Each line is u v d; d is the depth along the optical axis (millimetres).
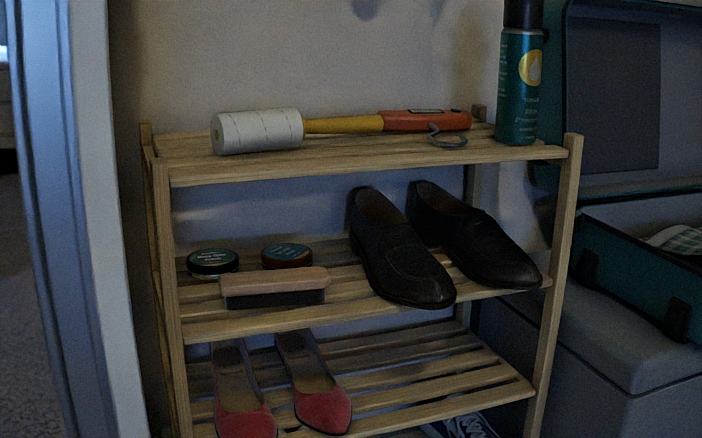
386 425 880
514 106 840
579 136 834
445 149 838
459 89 1075
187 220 978
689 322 811
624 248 926
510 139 855
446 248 975
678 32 1199
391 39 1005
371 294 865
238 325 760
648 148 1206
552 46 1034
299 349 1014
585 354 890
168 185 662
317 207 1049
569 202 860
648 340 845
